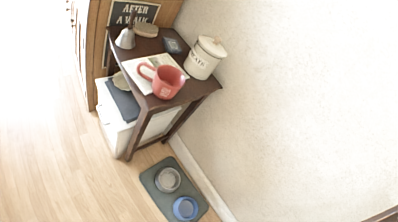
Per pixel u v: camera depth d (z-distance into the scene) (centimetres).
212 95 74.9
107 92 62.6
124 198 78.0
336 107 38.5
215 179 92.1
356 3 23.2
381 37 21.2
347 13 26.7
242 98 63.9
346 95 35.1
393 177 23.7
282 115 53.6
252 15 49.2
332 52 34.9
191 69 57.1
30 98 70.7
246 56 56.9
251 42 53.5
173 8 66.6
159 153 106.3
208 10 61.0
